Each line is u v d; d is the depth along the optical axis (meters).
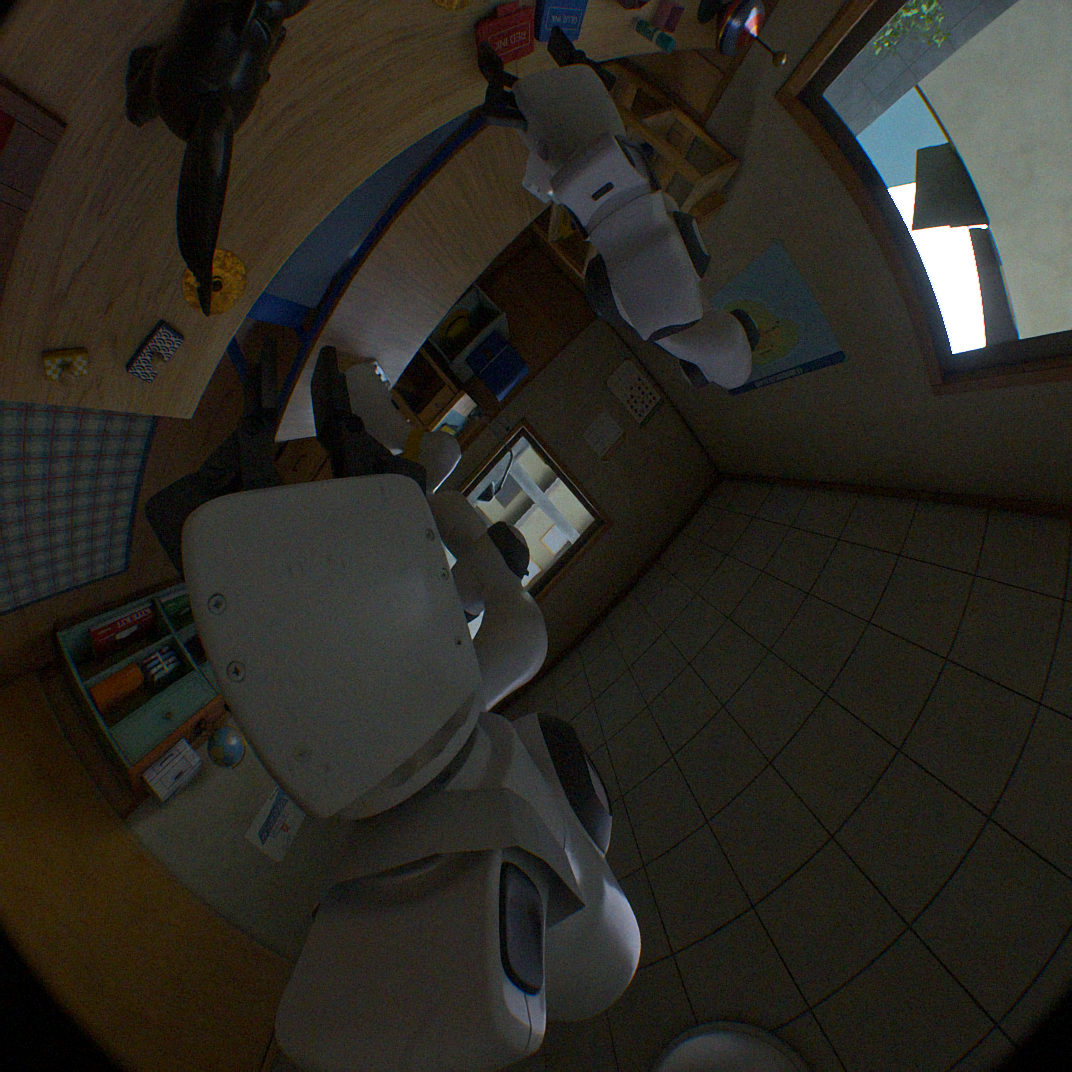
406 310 0.603
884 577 0.638
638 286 0.224
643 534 2.091
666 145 0.517
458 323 1.557
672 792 0.733
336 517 0.079
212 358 0.215
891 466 0.724
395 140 0.227
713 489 2.135
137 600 0.459
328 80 0.107
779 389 1.099
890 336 0.501
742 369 0.437
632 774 0.911
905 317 0.424
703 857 0.464
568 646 2.052
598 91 0.151
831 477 1.092
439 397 1.310
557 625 2.041
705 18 0.203
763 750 0.625
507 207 0.568
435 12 0.104
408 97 0.185
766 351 1.027
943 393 0.403
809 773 0.453
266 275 0.224
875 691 0.451
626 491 2.055
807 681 0.676
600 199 0.183
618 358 1.998
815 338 0.772
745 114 0.413
